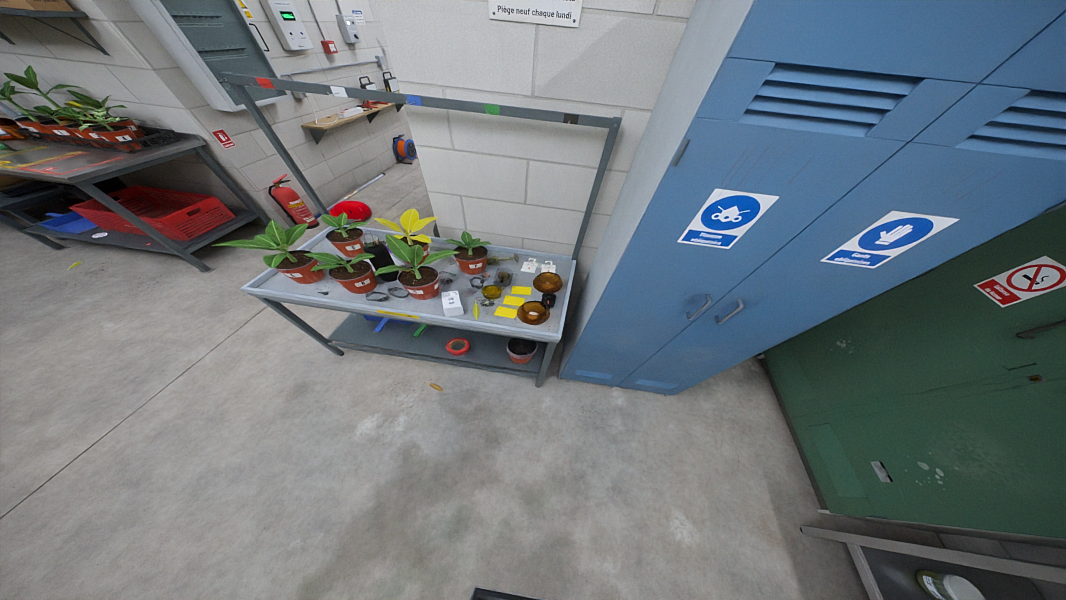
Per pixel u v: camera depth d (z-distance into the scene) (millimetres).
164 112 1736
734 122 436
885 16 327
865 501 1111
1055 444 750
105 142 1582
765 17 341
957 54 343
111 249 2162
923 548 868
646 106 812
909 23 328
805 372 1493
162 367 1540
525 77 796
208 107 1789
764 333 911
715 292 777
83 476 1187
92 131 1583
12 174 1423
